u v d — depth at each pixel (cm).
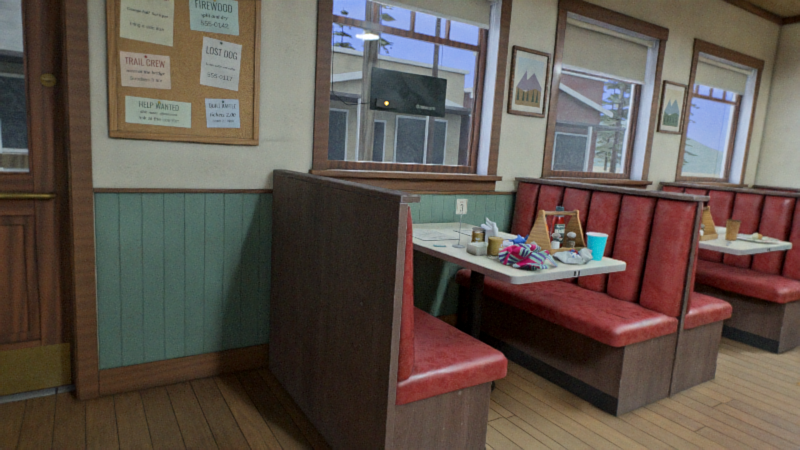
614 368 234.3
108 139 210.8
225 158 237.6
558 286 286.5
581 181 372.8
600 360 240.6
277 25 240.7
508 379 266.8
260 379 249.6
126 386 228.9
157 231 226.5
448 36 307.5
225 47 228.2
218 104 230.4
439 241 243.8
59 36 207.5
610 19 366.3
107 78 207.2
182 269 234.9
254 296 255.9
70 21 196.5
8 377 216.6
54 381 226.2
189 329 241.0
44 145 210.6
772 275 354.5
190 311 239.9
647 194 258.3
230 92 232.6
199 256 238.1
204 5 220.8
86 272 213.0
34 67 204.7
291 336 231.7
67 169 213.5
